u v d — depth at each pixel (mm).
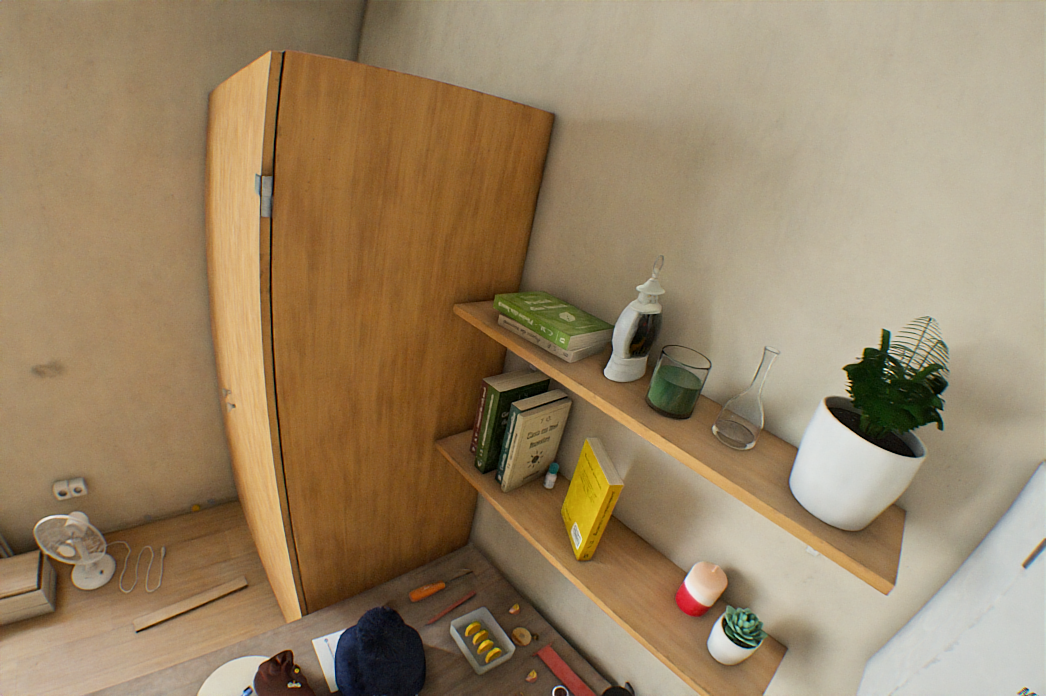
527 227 978
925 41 391
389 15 1371
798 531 447
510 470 906
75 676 1029
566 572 765
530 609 1132
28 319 1155
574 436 982
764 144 591
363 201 705
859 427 456
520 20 917
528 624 1085
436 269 867
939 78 391
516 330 824
